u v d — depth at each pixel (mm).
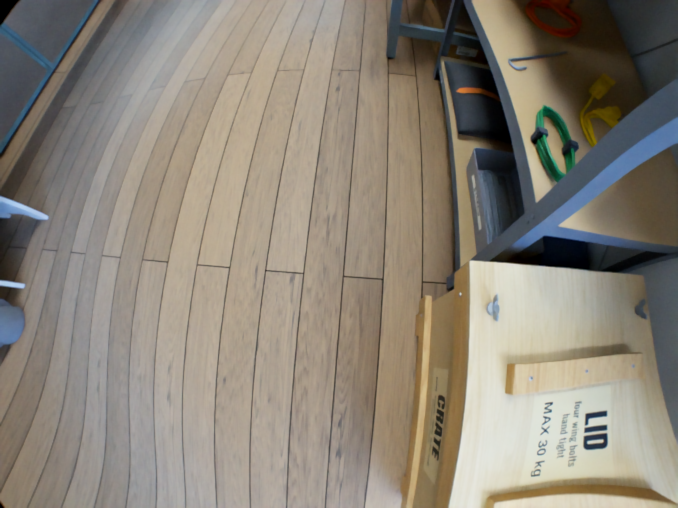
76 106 1231
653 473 392
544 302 486
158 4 1484
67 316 914
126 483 754
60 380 845
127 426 812
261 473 792
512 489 396
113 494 742
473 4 619
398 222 997
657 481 389
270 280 951
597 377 416
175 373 873
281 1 1394
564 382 418
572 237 468
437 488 522
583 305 482
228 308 929
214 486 770
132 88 1232
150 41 1355
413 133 1090
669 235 433
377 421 839
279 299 936
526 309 484
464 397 455
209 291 943
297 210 1011
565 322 475
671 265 499
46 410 814
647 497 363
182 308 929
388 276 951
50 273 963
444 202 1015
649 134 203
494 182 890
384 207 1011
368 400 856
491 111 907
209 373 876
